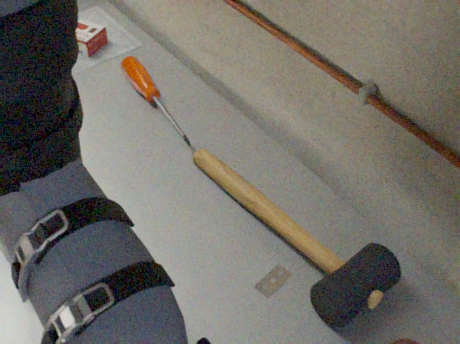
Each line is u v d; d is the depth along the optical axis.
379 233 0.770
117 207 0.499
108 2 1.128
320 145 0.855
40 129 0.434
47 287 0.464
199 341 0.498
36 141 0.437
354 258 0.688
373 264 0.676
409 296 0.708
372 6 0.661
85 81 0.971
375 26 0.671
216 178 0.809
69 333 0.445
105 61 1.006
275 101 0.895
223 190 0.818
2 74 0.362
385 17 0.653
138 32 1.062
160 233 0.770
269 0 0.800
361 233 0.770
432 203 0.724
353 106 0.762
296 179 0.831
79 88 0.960
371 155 0.776
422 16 0.612
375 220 0.829
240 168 0.845
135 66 0.948
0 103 0.384
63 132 0.451
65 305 0.450
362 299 0.660
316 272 0.731
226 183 0.796
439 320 0.686
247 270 0.733
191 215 0.789
